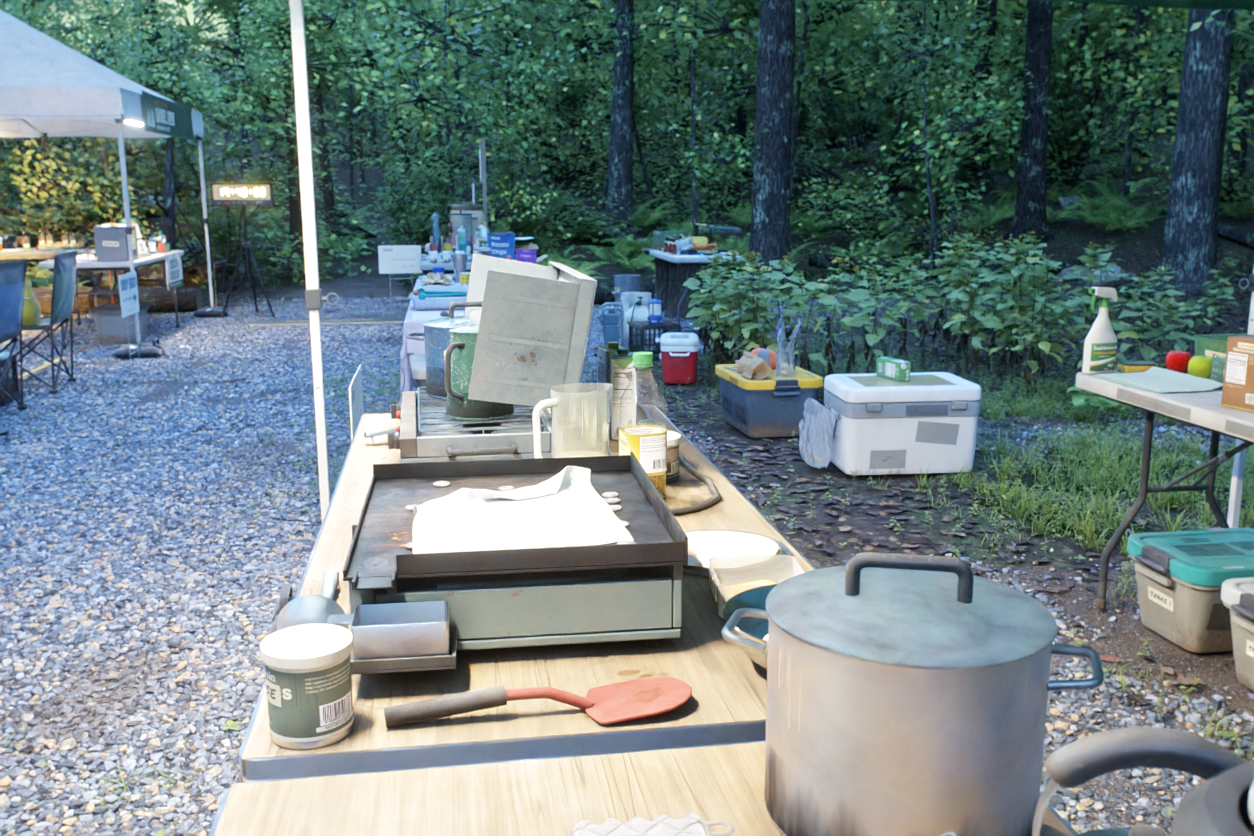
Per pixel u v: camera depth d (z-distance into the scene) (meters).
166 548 4.227
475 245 9.447
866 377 5.448
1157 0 3.489
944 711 0.864
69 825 2.390
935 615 0.928
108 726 2.815
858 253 18.226
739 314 7.289
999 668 0.867
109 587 3.810
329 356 9.142
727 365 6.510
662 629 1.393
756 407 5.999
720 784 1.094
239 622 3.480
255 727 1.213
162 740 2.758
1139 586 3.422
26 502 4.856
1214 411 2.921
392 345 9.755
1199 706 2.909
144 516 4.658
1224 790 0.466
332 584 1.588
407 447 2.299
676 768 1.124
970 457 5.255
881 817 0.890
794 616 0.948
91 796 2.498
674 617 1.390
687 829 0.967
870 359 6.782
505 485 1.726
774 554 1.736
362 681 1.326
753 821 1.030
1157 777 2.555
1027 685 0.887
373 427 2.753
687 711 1.247
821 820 0.921
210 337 10.335
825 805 0.916
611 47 19.872
